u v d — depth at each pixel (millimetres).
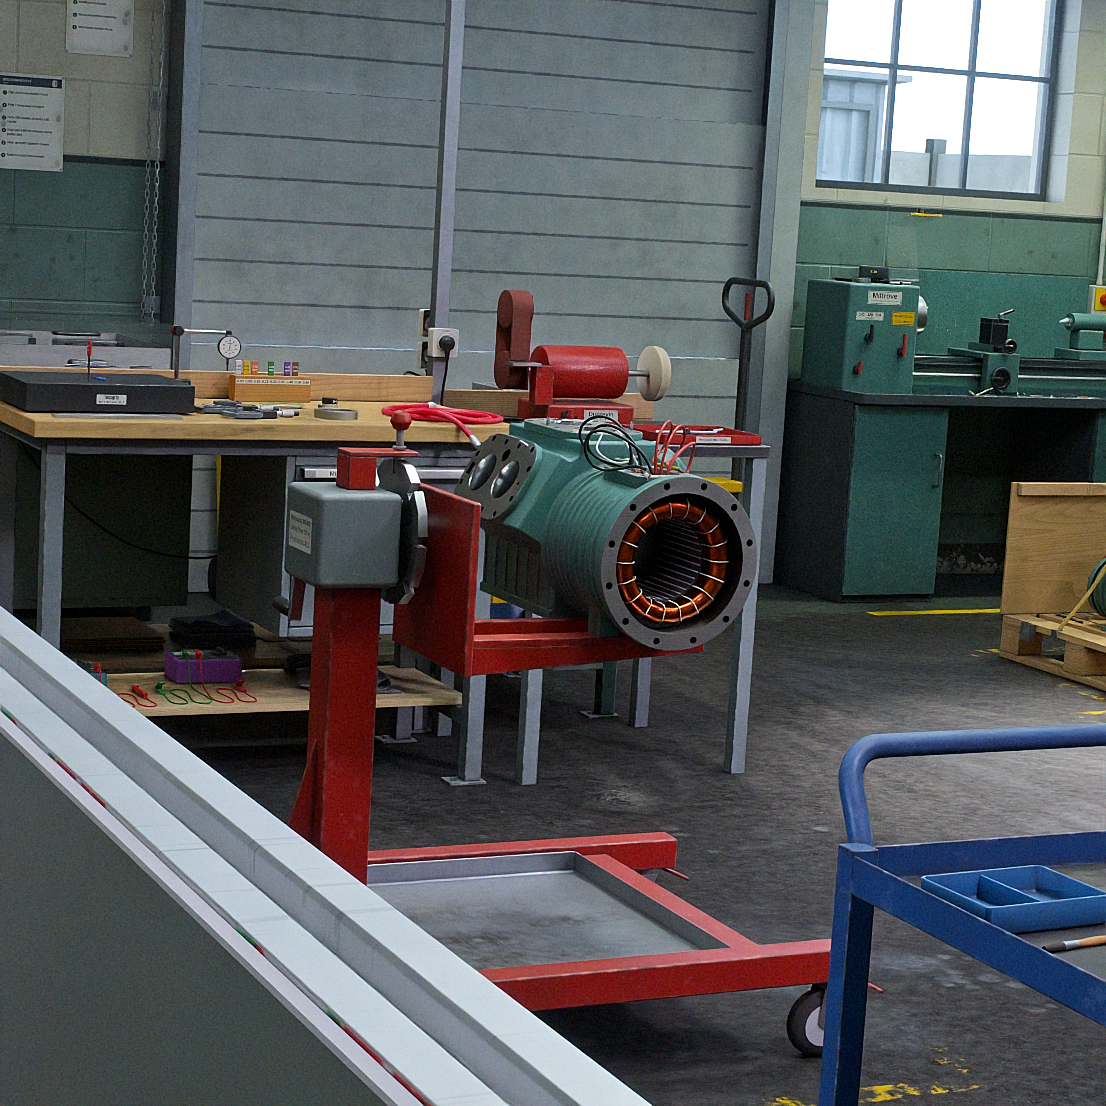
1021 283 10047
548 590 4297
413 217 8822
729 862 5534
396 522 4112
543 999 4025
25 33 8240
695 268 9341
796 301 9672
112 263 8488
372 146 8714
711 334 9415
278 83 8586
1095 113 10137
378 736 6557
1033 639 8170
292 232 8638
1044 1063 4337
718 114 9338
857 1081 2467
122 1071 588
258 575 5980
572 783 6187
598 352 6525
